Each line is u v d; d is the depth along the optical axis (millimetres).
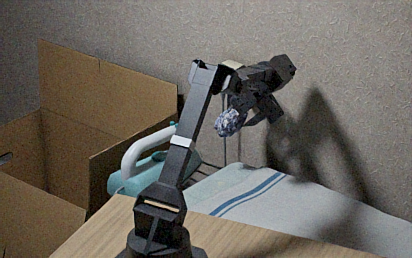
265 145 2586
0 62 3270
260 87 2350
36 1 3029
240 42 2521
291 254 2077
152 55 2761
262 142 2590
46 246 2625
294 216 2326
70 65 2940
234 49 2543
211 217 2207
